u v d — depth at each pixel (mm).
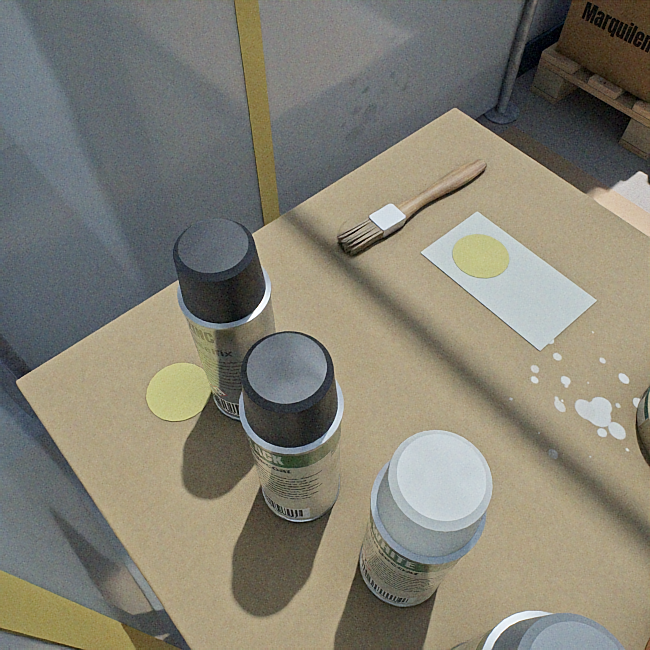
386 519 331
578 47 1864
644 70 1748
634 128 1839
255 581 473
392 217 658
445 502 301
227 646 450
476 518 300
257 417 347
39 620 391
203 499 508
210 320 411
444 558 332
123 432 540
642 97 1797
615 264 640
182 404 553
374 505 348
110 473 520
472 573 477
